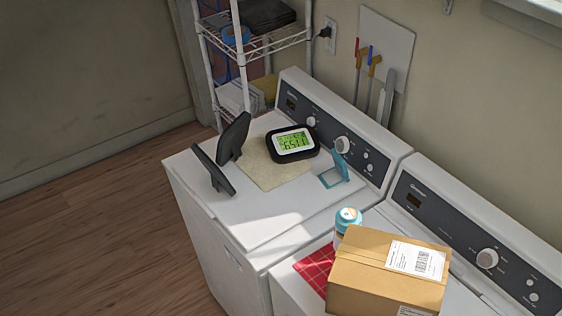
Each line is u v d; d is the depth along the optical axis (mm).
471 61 1137
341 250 1077
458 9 1092
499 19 1013
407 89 1370
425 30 1201
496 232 1133
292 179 1438
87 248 2499
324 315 1164
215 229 1402
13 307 2274
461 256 1252
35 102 2466
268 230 1311
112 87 2668
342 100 1471
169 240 2526
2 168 2603
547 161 1111
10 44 2223
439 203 1241
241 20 1550
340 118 1426
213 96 1863
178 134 3094
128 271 2401
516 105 1099
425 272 1036
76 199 2728
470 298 1190
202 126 3144
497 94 1126
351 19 1407
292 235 1325
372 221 1355
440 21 1150
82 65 2482
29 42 2263
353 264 1054
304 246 1322
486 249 1163
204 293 2313
